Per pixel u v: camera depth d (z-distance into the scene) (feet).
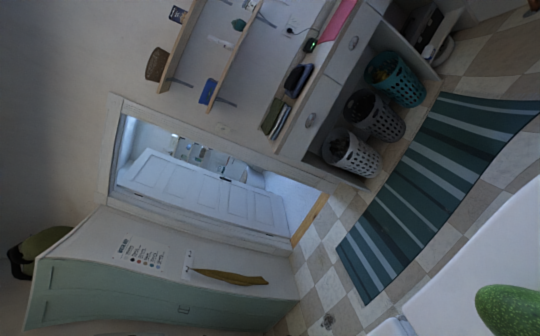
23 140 4.136
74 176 4.729
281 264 7.214
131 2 3.479
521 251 0.535
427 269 3.236
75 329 4.736
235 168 13.634
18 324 4.595
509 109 2.850
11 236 5.115
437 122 4.075
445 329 0.614
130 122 10.297
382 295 3.818
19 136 4.091
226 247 6.662
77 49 3.616
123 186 5.674
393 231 4.245
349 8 3.301
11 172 4.390
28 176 4.491
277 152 4.135
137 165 6.732
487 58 3.400
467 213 2.969
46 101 3.890
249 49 4.493
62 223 5.242
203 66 4.436
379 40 4.274
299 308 5.948
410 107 4.907
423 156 4.188
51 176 4.595
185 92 4.599
